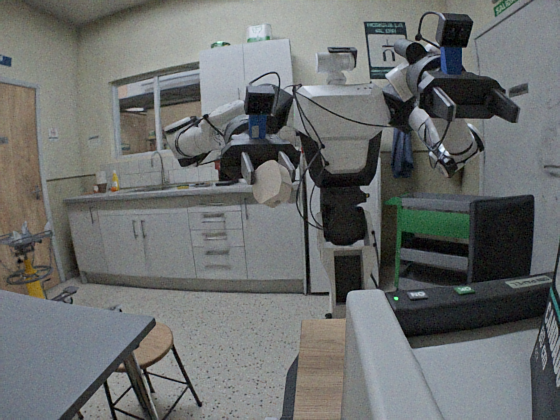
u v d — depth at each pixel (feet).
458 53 1.025
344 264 2.673
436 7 7.135
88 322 2.012
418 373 0.551
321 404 1.230
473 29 6.021
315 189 6.671
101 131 9.255
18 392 1.123
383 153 8.213
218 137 2.107
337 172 2.561
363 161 2.495
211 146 2.073
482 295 0.854
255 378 4.311
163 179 8.894
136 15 8.360
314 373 1.470
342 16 7.626
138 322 2.066
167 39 8.399
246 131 1.523
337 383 1.368
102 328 1.942
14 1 5.639
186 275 7.575
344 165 2.518
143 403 2.054
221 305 6.970
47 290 7.599
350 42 7.751
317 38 7.855
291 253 7.079
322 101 2.401
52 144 8.119
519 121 4.958
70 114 8.904
